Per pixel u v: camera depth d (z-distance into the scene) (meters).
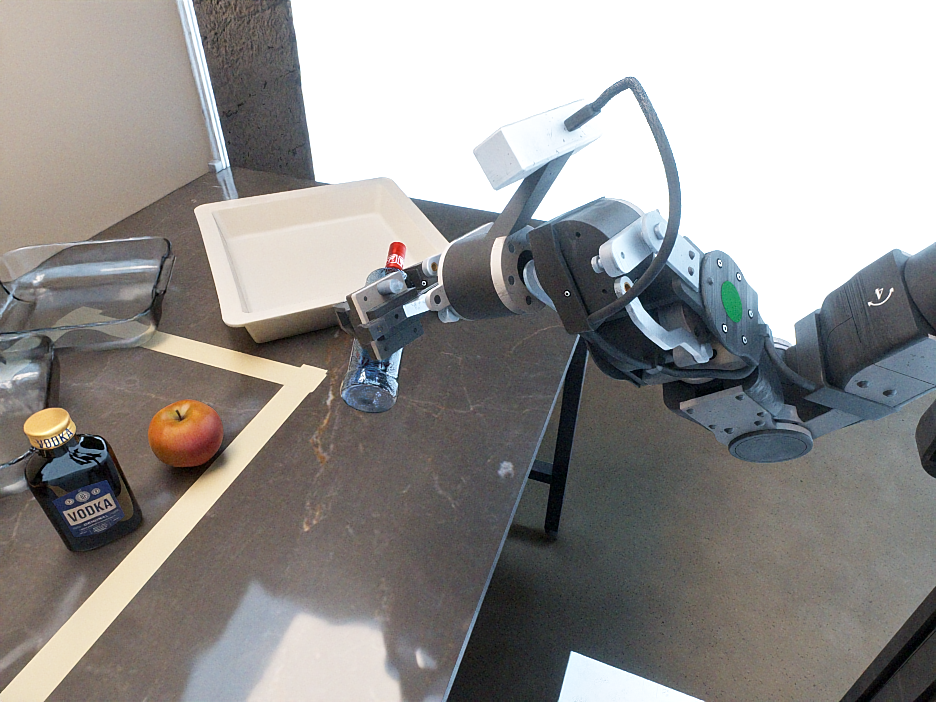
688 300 0.355
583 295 0.360
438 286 0.409
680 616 1.391
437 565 0.565
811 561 1.508
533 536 1.546
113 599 0.533
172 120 1.132
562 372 0.781
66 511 0.533
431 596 0.541
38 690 0.475
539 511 1.605
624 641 1.343
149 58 1.057
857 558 1.517
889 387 0.398
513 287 0.385
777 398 0.425
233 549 0.574
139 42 1.032
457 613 0.529
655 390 1.983
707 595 1.432
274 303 0.871
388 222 1.055
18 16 0.847
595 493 1.655
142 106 1.064
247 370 0.771
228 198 1.152
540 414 0.721
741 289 0.396
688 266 0.353
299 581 0.550
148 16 1.038
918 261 0.362
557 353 0.811
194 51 1.124
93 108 0.979
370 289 0.399
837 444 1.814
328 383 0.756
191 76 1.151
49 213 0.948
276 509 0.609
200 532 0.587
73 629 0.512
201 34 1.544
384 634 0.514
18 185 0.895
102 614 0.523
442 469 0.653
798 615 1.399
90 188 1.005
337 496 0.623
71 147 0.959
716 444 1.804
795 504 1.641
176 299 0.890
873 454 1.787
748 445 0.466
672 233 0.296
